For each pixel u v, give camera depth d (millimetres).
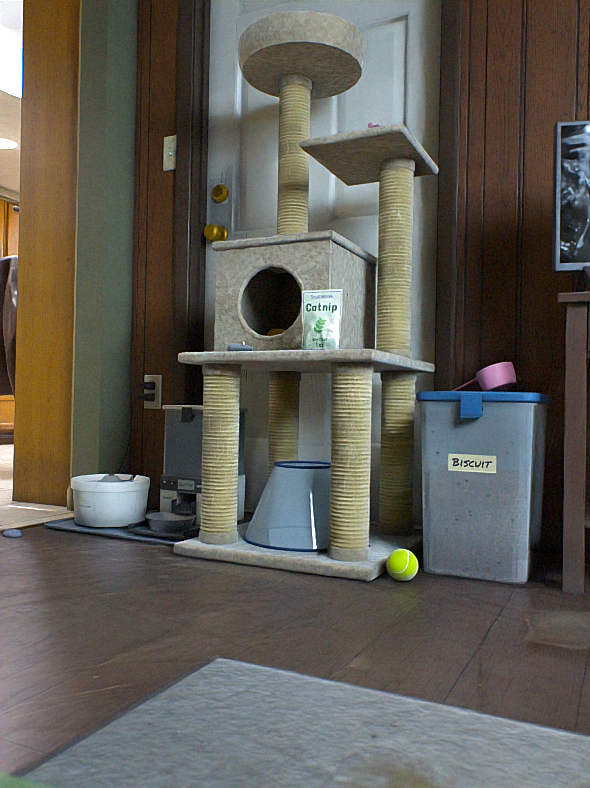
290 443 1933
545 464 1750
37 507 2320
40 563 1525
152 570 1479
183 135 2260
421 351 1979
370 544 1654
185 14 2264
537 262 1768
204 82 2294
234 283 1739
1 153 4919
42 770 664
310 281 1644
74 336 2272
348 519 1472
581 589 1359
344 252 1707
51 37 2410
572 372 1373
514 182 1797
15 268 3163
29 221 2442
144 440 2318
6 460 4089
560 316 1741
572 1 1744
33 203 2435
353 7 2093
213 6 2319
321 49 1761
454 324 1849
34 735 745
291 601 1265
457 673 939
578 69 1734
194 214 2269
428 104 1984
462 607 1250
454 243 1853
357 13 2087
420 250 1986
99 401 2220
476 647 1043
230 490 1634
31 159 2443
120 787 637
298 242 1660
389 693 856
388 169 1750
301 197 1902
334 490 1488
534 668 964
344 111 2105
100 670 926
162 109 2310
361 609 1225
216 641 1046
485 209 1829
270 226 2222
